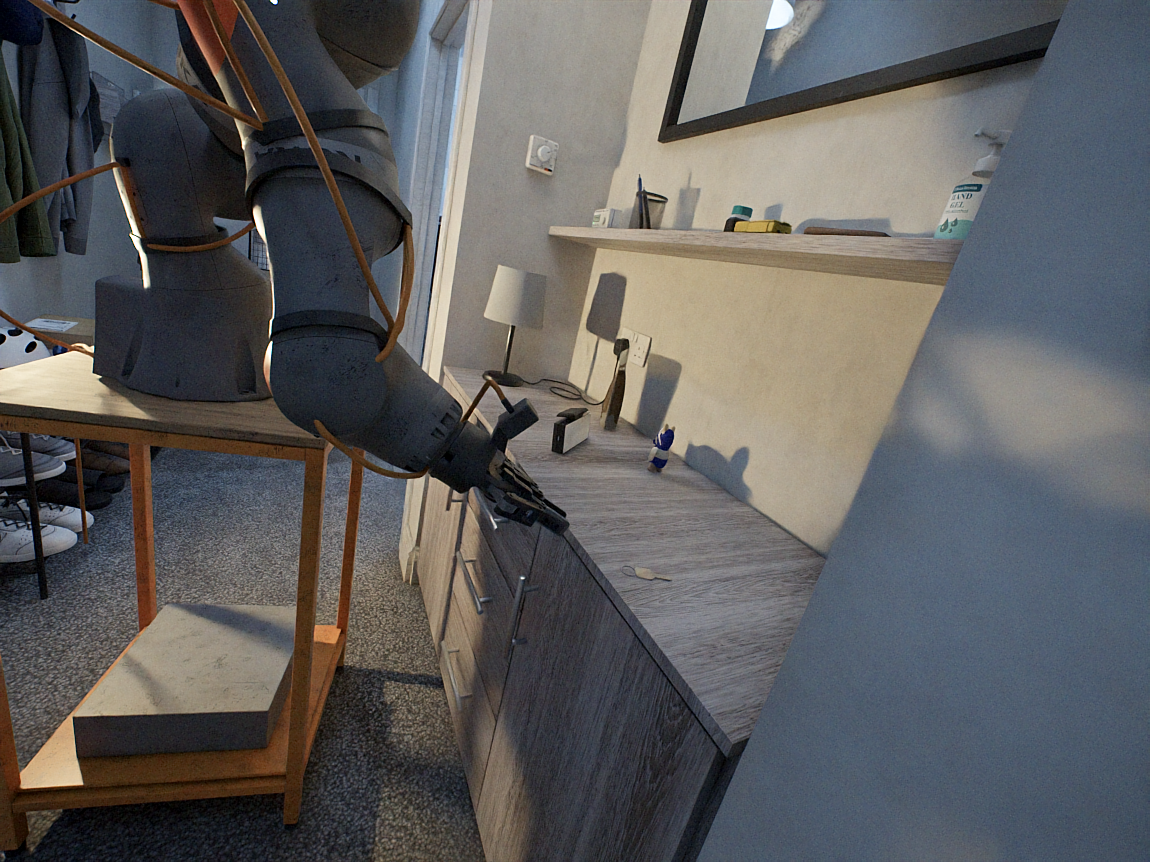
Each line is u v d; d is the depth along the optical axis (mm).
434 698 1305
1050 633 236
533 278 1320
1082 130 237
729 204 1062
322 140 420
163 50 2639
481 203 1375
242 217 763
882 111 775
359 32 470
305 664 835
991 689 255
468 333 1492
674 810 474
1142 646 210
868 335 773
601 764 592
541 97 1344
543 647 755
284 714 1022
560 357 1663
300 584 783
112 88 2044
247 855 905
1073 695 227
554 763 700
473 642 1067
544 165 1388
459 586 1193
